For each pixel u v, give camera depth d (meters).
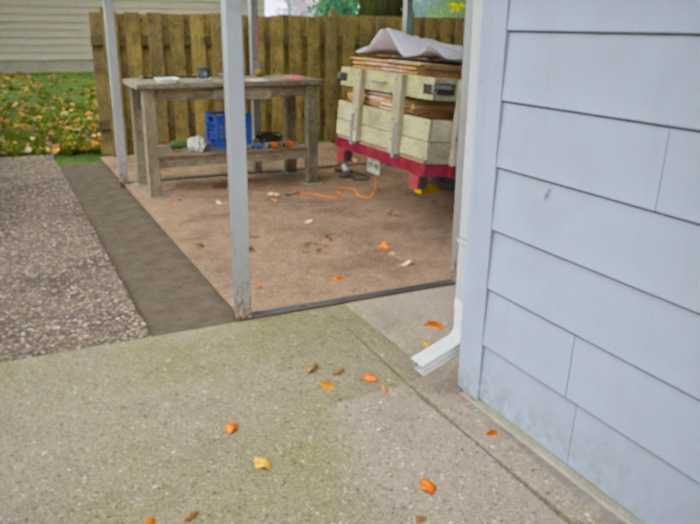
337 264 4.026
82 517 1.949
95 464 2.184
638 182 1.765
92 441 2.303
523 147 2.136
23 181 6.052
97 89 6.919
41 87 14.575
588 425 2.043
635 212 1.793
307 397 2.588
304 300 3.496
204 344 3.008
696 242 1.643
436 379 2.729
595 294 1.952
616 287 1.883
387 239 4.506
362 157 7.297
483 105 2.275
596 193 1.891
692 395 1.700
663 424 1.794
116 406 2.515
